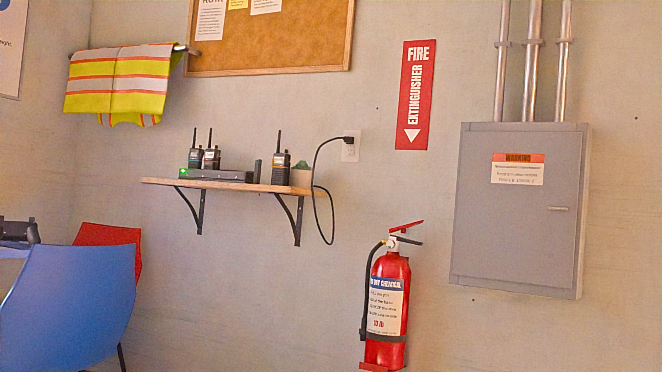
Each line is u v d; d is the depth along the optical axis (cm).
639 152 181.3
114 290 167.8
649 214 178.7
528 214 183.9
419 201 213.5
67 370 160.6
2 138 270.0
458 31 211.7
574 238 177.2
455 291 204.6
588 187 185.5
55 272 149.6
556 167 181.1
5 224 202.7
